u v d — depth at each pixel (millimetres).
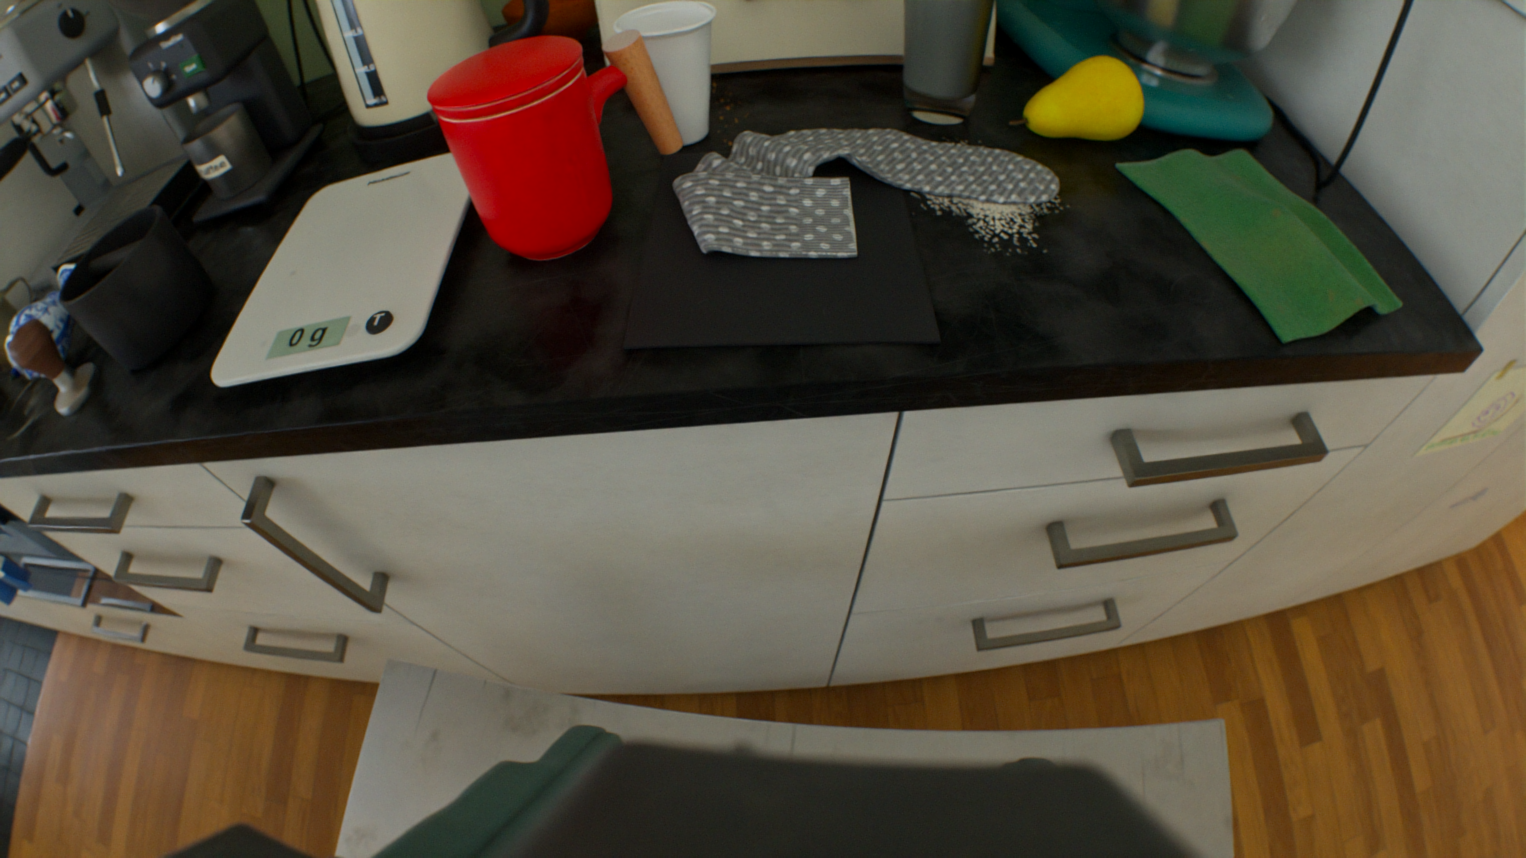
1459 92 226
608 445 368
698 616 630
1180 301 304
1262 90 459
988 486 419
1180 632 887
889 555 512
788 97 468
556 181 319
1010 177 371
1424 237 301
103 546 542
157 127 488
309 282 369
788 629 675
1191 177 365
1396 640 856
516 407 308
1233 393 331
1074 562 451
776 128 438
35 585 751
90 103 439
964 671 926
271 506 437
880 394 303
